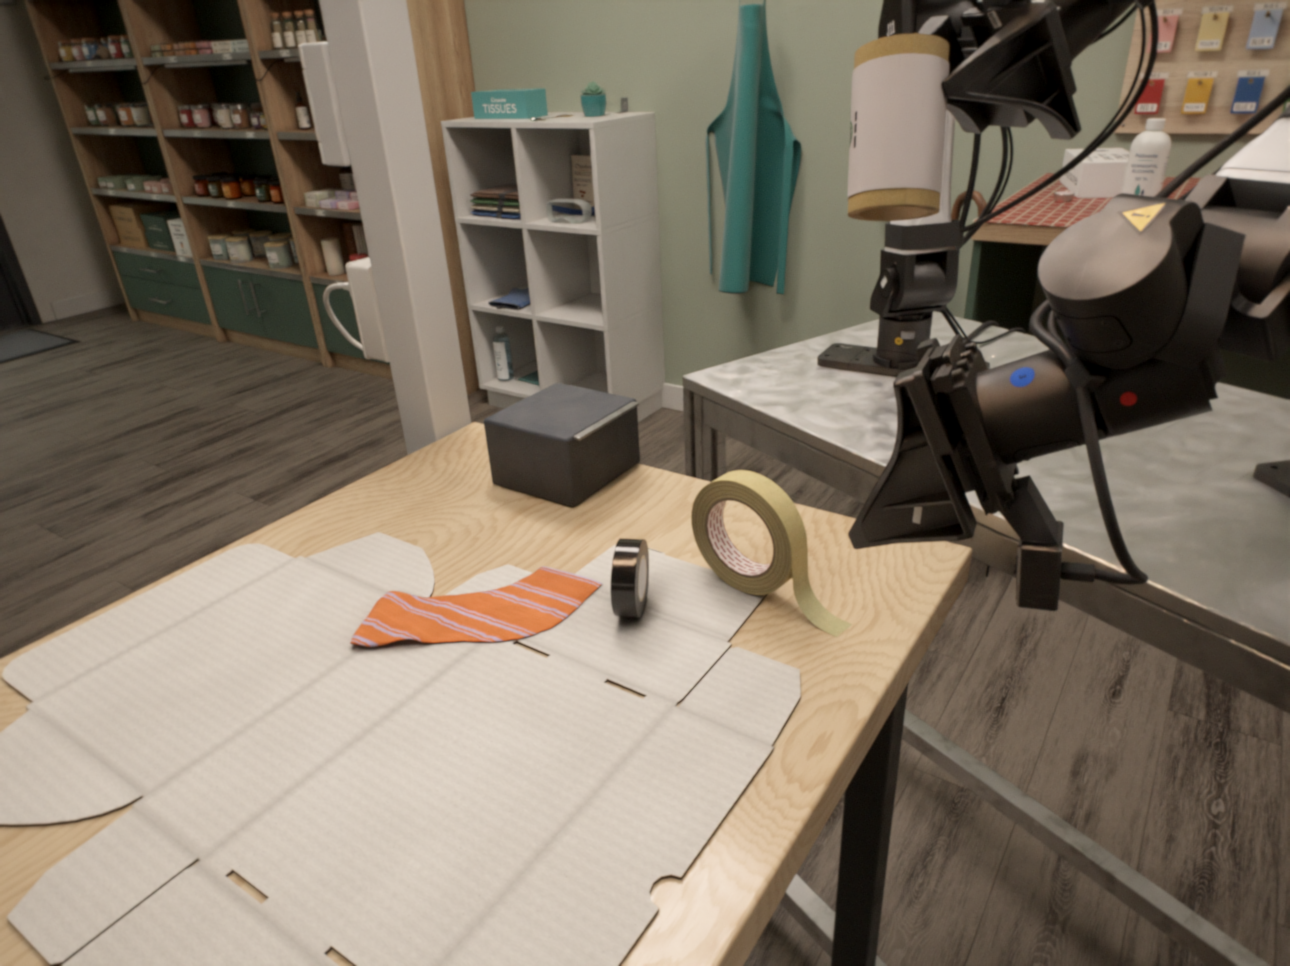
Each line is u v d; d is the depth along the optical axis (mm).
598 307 3104
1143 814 1528
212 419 3438
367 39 825
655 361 3191
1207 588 634
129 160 4612
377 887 467
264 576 755
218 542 2554
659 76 2785
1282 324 429
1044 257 424
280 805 522
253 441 3220
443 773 538
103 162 4512
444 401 1014
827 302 2776
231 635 679
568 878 466
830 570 725
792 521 645
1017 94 631
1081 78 2152
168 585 749
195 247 4156
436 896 460
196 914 458
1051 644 1953
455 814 509
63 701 618
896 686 616
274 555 785
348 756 555
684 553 760
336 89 875
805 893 1264
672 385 3253
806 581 668
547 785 525
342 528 830
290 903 461
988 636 1989
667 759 539
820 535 776
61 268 4897
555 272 3094
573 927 440
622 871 468
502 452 866
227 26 3839
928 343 534
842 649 632
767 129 2632
